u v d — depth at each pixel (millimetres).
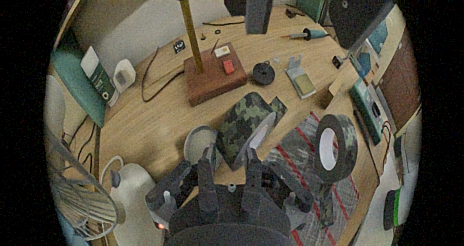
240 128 141
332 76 272
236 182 198
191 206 81
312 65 285
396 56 577
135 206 151
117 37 232
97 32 171
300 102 245
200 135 225
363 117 217
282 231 64
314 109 238
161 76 294
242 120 142
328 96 214
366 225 200
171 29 327
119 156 213
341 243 132
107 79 236
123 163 207
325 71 278
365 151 189
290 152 209
